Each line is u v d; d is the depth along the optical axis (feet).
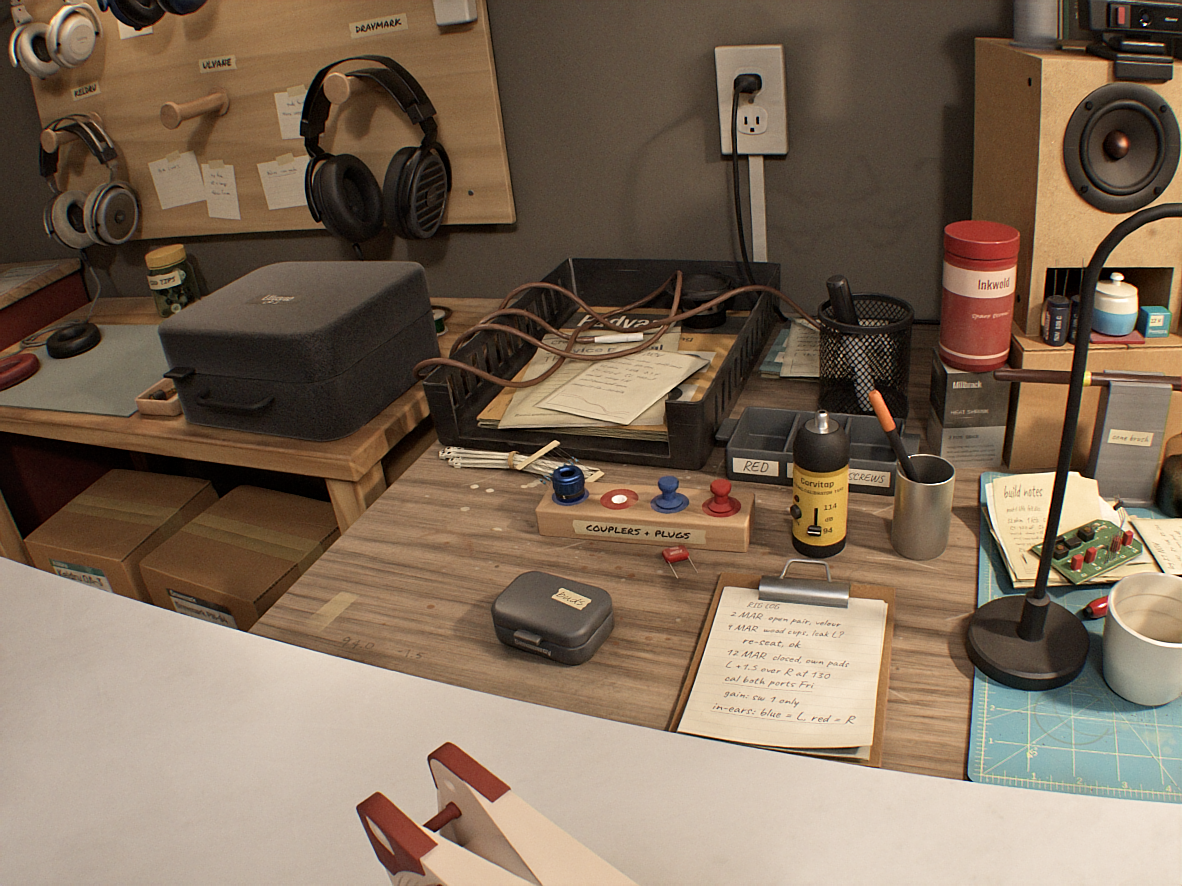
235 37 3.494
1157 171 1.876
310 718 1.239
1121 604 1.552
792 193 3.137
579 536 2.190
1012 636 1.641
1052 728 1.475
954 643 1.723
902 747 1.513
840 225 3.130
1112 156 1.910
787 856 0.963
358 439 2.758
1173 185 1.897
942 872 0.909
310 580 2.157
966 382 2.156
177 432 2.963
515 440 2.648
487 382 2.946
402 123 3.434
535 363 3.013
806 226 3.179
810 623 1.812
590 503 2.187
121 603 1.525
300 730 1.219
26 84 4.190
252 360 2.700
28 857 1.015
